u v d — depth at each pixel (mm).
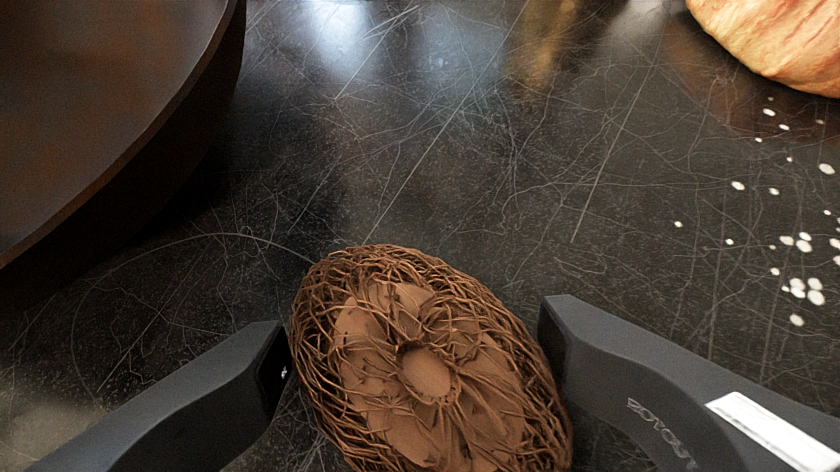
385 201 136
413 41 169
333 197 136
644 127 157
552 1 185
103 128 138
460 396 85
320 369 93
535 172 145
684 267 133
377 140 147
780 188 148
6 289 64
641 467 107
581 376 84
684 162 151
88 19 148
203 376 76
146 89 144
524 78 164
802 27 151
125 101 144
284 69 158
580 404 87
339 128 148
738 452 52
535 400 87
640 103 162
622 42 176
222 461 77
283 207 133
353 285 98
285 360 97
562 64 168
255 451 104
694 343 122
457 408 84
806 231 141
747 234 139
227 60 88
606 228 137
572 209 139
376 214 134
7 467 99
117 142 136
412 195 138
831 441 53
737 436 55
